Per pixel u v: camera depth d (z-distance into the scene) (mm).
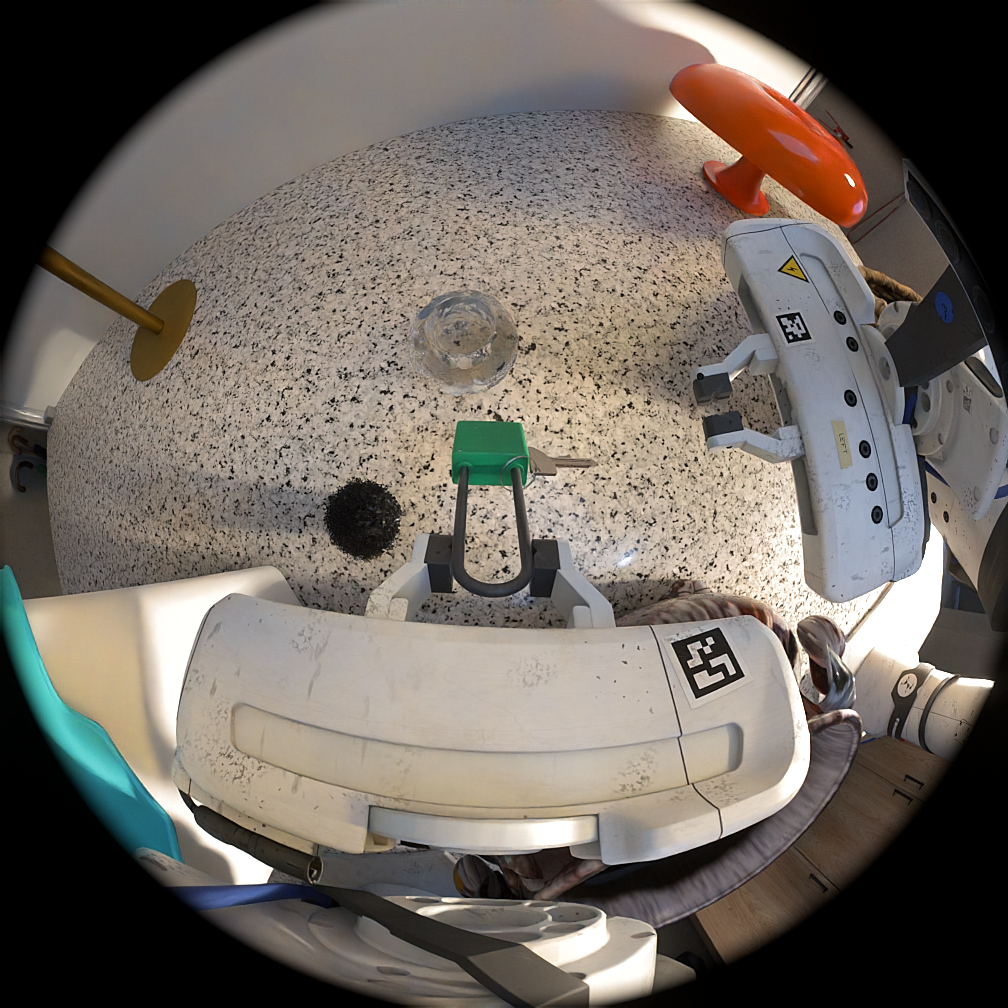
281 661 87
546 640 102
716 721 78
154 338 298
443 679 90
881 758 559
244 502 303
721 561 323
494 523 314
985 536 57
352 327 315
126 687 76
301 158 290
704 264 338
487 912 53
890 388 95
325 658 90
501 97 301
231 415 306
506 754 77
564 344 324
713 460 326
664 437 325
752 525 326
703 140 359
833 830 437
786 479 331
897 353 84
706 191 347
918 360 69
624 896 132
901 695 209
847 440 113
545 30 163
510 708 85
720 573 322
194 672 75
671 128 356
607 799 66
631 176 341
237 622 93
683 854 157
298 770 64
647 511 321
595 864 93
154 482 296
